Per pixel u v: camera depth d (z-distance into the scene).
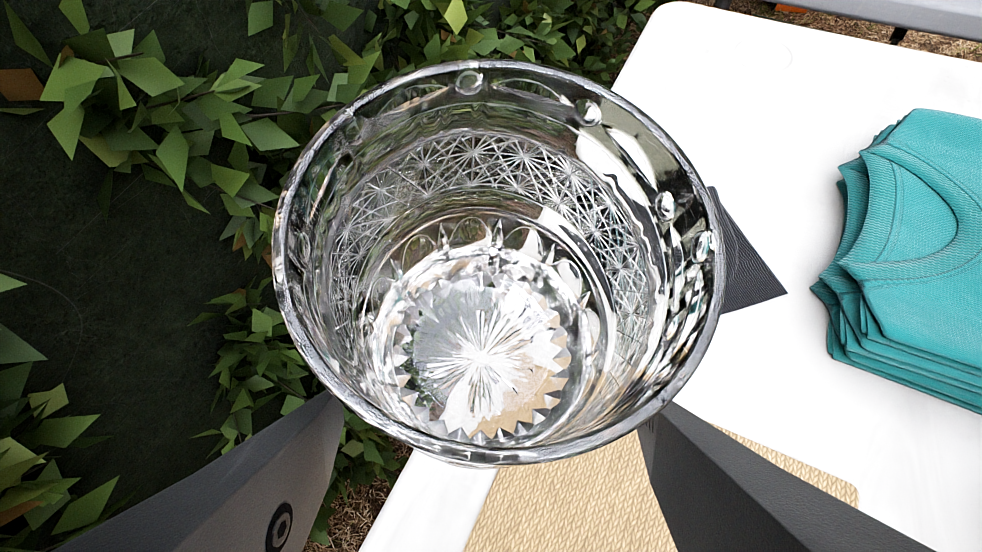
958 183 0.505
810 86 0.659
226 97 0.348
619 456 0.431
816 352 0.480
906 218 0.494
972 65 0.671
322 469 0.110
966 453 0.436
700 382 0.465
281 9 0.508
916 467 0.430
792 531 0.073
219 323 0.587
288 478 0.097
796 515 0.076
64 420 0.416
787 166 0.594
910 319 0.431
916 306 0.440
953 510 0.415
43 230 0.392
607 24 1.272
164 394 0.555
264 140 0.445
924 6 0.739
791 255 0.533
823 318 0.497
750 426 0.446
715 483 0.089
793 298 0.508
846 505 0.079
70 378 0.455
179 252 0.503
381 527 0.409
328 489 0.814
